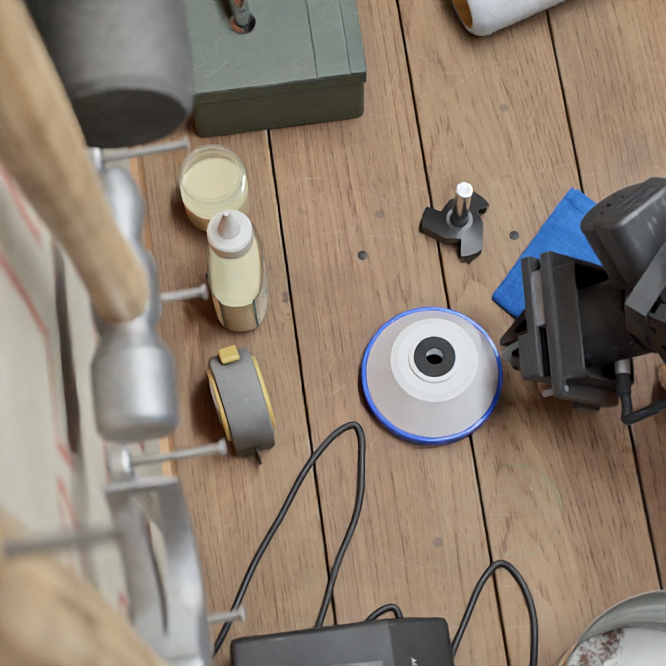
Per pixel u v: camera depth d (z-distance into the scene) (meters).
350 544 1.300
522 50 1.430
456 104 1.415
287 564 1.296
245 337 1.354
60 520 0.553
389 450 1.323
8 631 0.298
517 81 1.421
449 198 1.389
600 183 1.390
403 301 1.361
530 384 1.338
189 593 0.578
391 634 1.215
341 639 1.214
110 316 0.580
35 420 0.528
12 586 0.294
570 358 1.185
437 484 1.313
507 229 1.379
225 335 1.354
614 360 1.196
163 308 1.362
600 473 1.314
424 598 1.286
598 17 1.438
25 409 0.511
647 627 1.267
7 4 0.385
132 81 0.605
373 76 1.424
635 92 1.416
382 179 1.395
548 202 1.386
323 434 1.327
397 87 1.421
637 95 1.415
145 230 1.314
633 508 1.305
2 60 0.392
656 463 1.316
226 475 1.318
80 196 0.482
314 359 1.347
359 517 1.306
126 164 1.047
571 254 1.366
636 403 1.331
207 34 1.342
